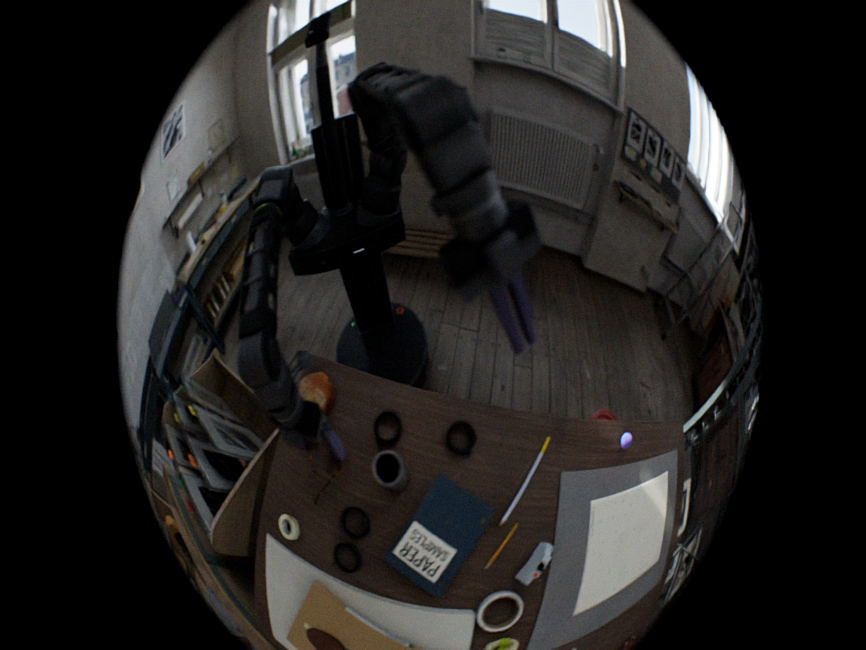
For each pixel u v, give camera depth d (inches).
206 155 39.86
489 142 66.22
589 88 38.79
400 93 6.95
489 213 8.32
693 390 47.83
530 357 63.68
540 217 79.73
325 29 10.60
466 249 9.11
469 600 11.29
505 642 7.62
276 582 9.09
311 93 56.35
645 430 16.80
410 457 18.18
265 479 19.89
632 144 40.11
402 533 14.01
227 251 78.12
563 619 7.95
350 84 12.46
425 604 11.15
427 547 13.44
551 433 18.64
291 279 83.34
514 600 10.76
